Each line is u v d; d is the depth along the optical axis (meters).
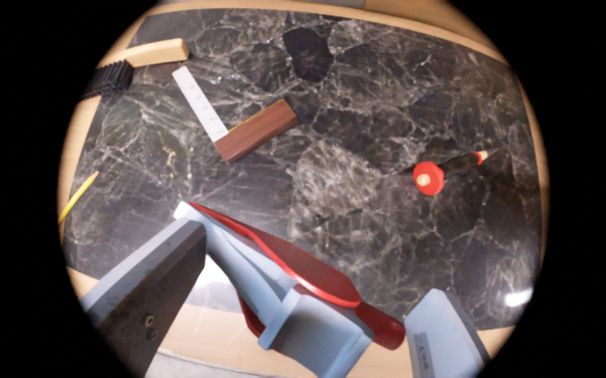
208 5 0.359
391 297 0.272
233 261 0.062
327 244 0.283
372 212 0.292
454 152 0.312
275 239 0.076
